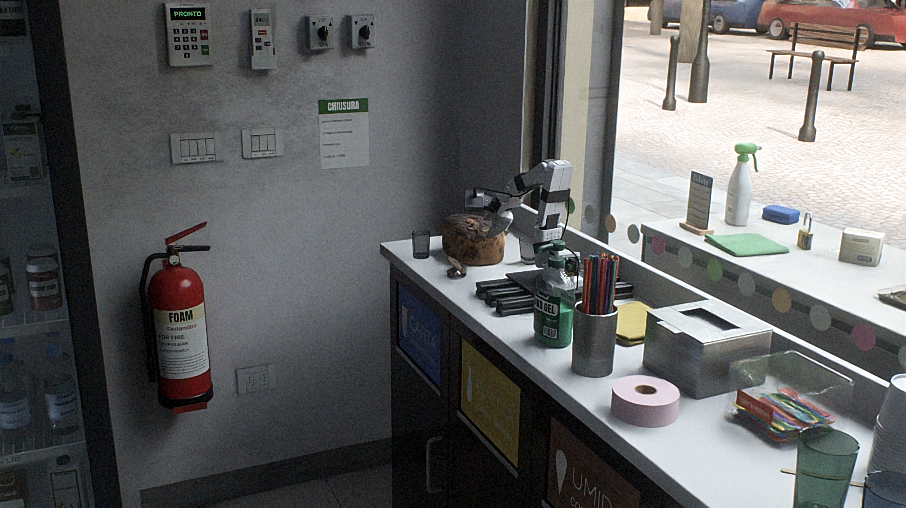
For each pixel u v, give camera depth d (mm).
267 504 2689
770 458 1241
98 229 2315
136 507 2594
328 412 2772
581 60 2331
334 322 2687
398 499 2392
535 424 1588
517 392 1649
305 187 2520
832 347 1901
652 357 1502
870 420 1342
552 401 1519
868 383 1337
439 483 2082
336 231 2601
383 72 2516
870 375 1344
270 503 2694
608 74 2431
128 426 2510
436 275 1978
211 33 2289
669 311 1500
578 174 2435
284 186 2493
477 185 2608
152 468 2578
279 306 2596
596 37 2380
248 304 2553
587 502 1456
